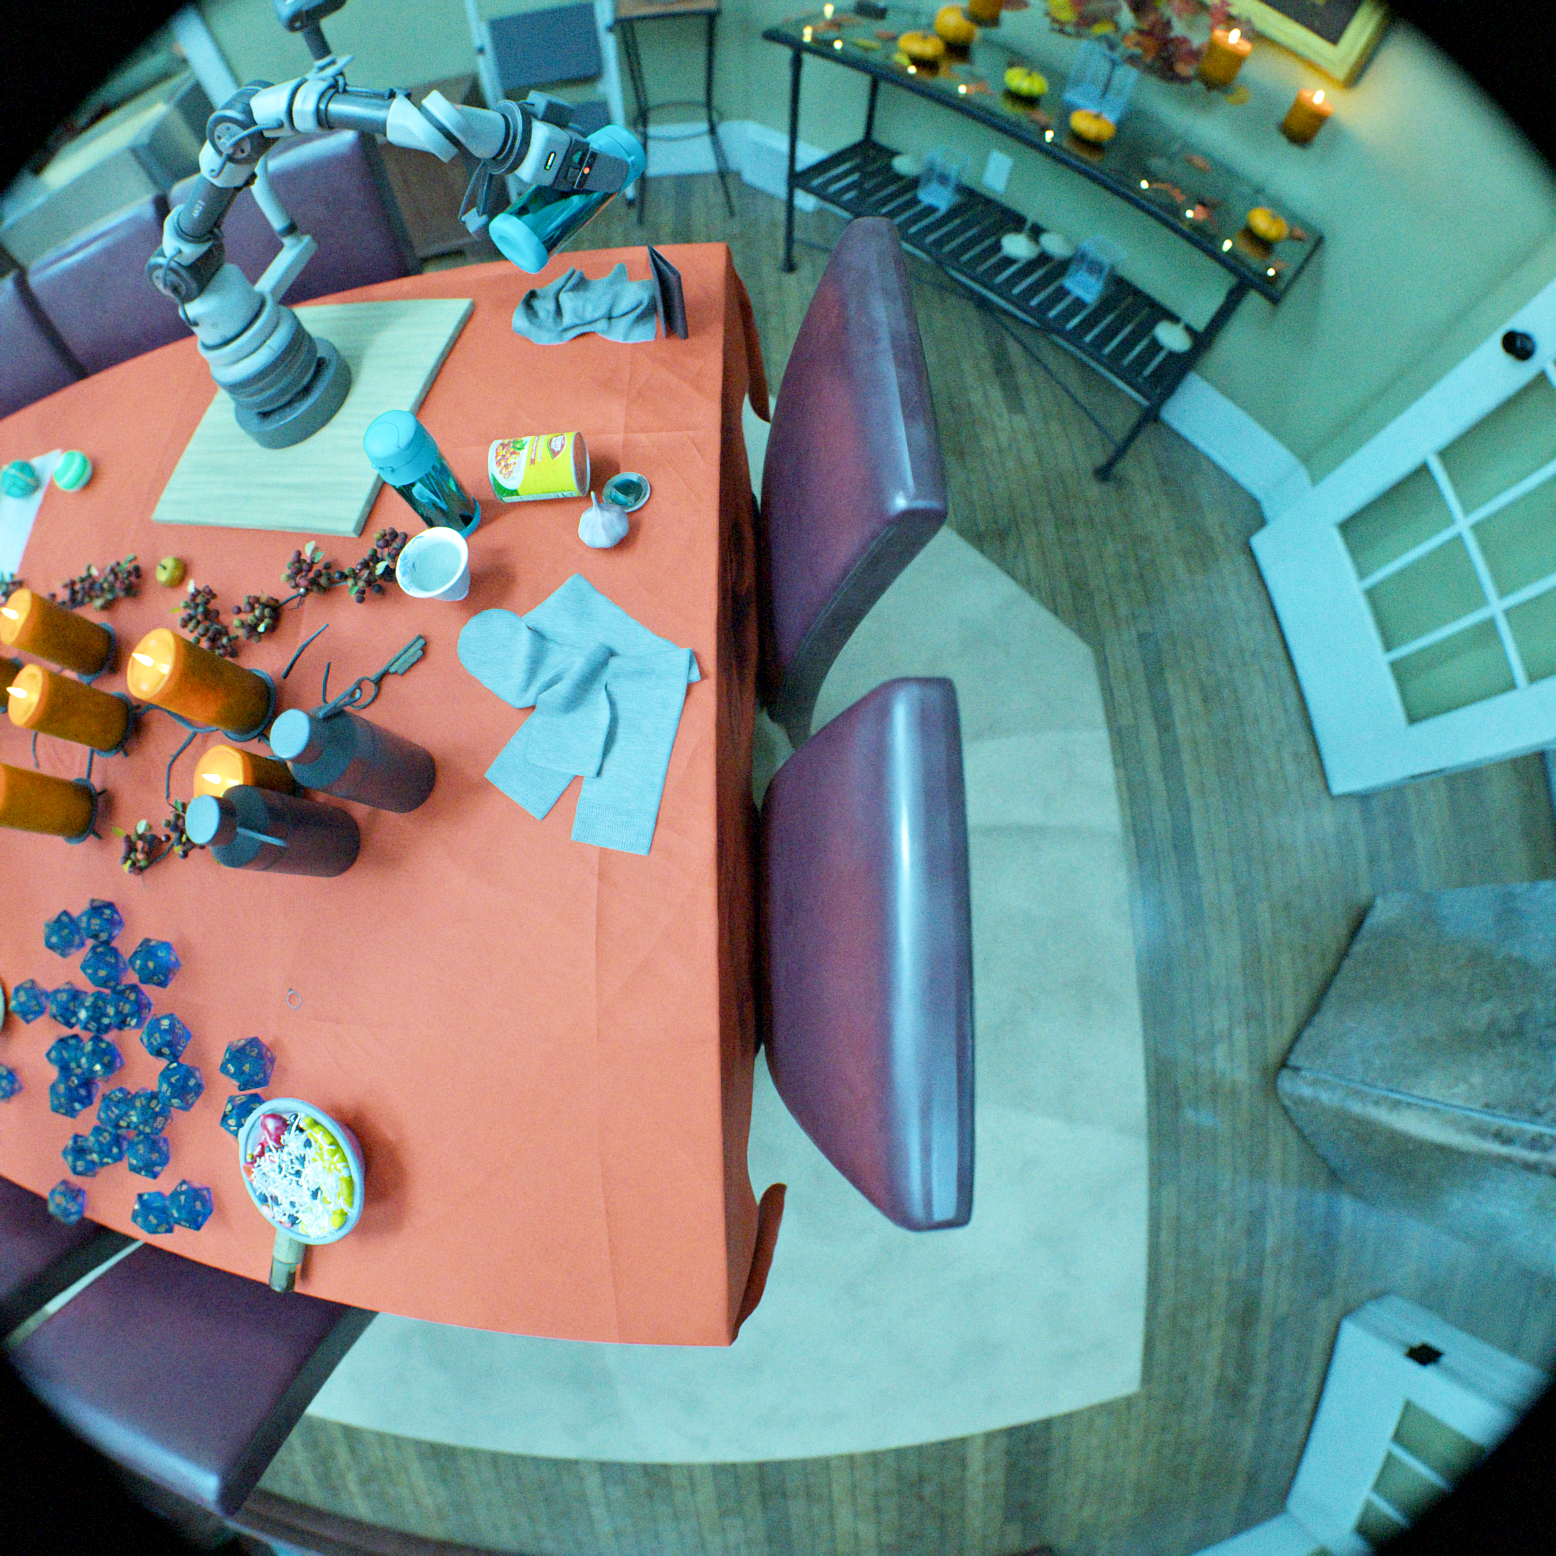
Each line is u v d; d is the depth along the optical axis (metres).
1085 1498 1.099
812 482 0.636
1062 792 1.461
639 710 0.676
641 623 0.699
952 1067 0.409
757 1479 1.115
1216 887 1.434
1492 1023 0.849
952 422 1.660
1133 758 1.489
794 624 0.735
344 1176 0.514
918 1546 1.069
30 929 0.593
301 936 0.619
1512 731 0.924
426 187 1.457
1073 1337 1.205
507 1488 1.071
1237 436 1.571
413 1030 0.607
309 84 0.304
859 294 0.545
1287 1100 1.270
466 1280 0.554
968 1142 0.401
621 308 0.776
